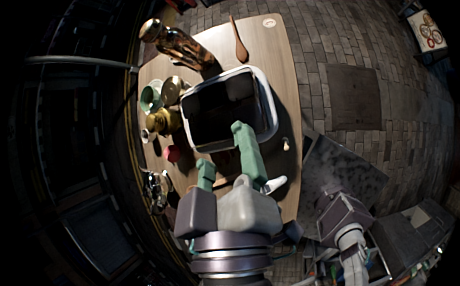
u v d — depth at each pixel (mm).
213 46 380
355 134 862
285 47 313
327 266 648
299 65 911
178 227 77
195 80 427
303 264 955
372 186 428
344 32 658
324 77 864
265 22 307
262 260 63
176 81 362
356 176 458
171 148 460
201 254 65
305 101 966
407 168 624
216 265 56
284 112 360
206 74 410
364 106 781
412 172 582
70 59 342
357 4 429
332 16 642
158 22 158
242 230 71
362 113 799
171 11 1141
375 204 843
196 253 66
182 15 1112
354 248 198
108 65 858
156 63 474
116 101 1890
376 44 538
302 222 589
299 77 937
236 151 430
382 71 605
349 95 818
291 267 1064
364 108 784
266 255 70
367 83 715
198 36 387
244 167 120
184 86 373
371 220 276
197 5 1020
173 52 245
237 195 85
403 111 577
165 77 469
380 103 698
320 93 909
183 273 2657
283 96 351
